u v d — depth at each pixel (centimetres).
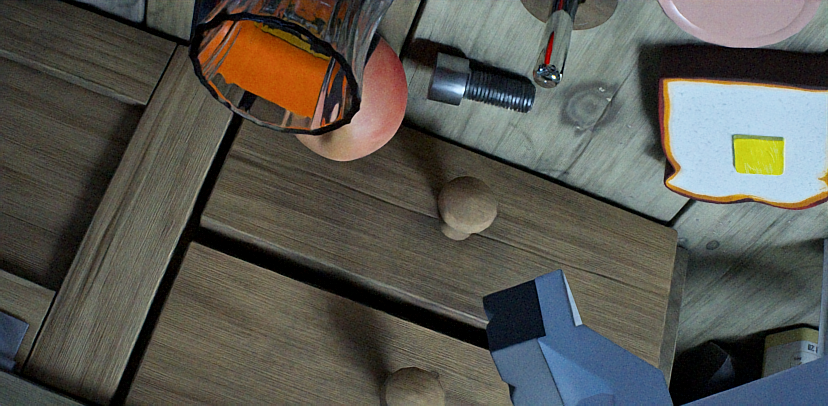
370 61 61.9
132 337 59.9
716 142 61.9
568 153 70.8
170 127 67.2
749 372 85.4
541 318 16.7
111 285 61.1
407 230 68.2
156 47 69.9
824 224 69.6
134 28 70.1
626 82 63.3
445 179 70.8
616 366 15.1
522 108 65.1
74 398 57.8
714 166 63.9
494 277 68.2
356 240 66.9
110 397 58.0
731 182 64.7
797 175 62.3
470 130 71.5
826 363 12.6
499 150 72.5
